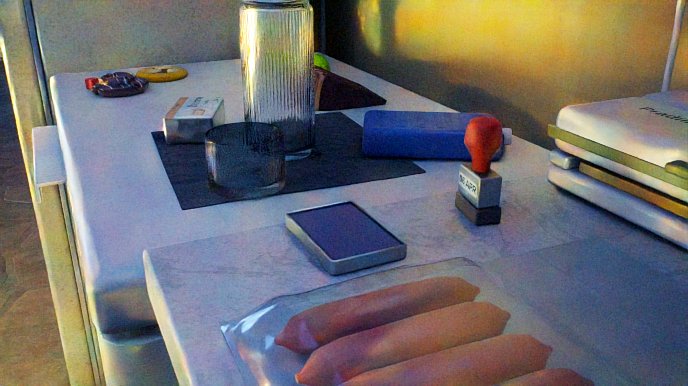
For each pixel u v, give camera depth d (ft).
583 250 1.546
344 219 1.630
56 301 4.489
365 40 4.623
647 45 2.470
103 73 3.859
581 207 1.779
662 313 1.295
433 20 3.782
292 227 1.618
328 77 3.019
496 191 1.649
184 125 2.558
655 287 1.388
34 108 3.985
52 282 4.429
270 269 1.465
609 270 1.456
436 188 2.170
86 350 4.717
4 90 15.252
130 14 4.023
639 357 1.164
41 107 4.010
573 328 1.248
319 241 1.517
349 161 2.399
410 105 3.161
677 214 1.540
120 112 3.057
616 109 1.753
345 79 3.306
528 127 3.176
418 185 2.195
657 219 1.560
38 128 3.035
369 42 4.571
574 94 2.860
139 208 2.023
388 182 2.221
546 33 2.953
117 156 2.477
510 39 3.187
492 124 1.605
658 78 2.451
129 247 1.779
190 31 4.211
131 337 1.753
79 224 1.949
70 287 4.490
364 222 1.613
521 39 3.114
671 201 1.549
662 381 1.103
